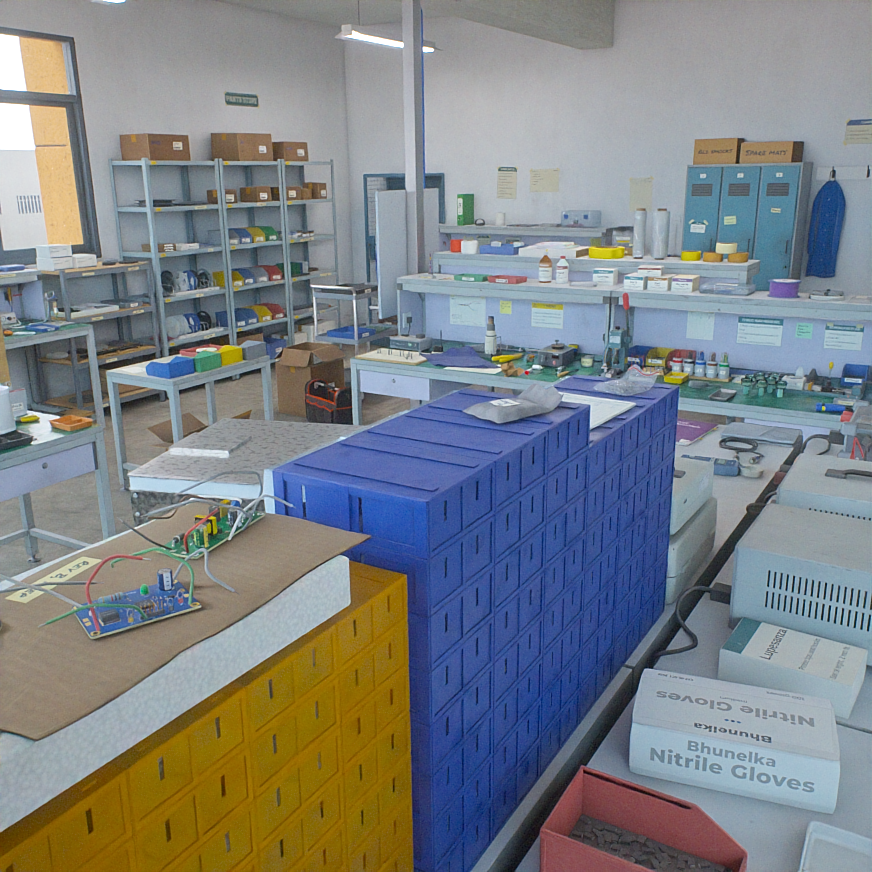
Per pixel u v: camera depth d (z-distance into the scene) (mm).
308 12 8372
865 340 4324
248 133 7772
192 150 7785
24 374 6705
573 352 4824
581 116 8220
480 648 834
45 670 505
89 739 478
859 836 894
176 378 4867
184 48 7566
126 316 7424
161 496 3106
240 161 7704
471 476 765
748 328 4590
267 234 8173
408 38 5189
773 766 952
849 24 6968
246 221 8460
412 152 5362
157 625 552
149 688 508
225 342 8041
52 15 6518
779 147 7040
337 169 9513
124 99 7127
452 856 844
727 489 1905
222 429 3640
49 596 592
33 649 527
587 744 1102
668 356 4724
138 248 7434
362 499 744
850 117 7115
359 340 7029
